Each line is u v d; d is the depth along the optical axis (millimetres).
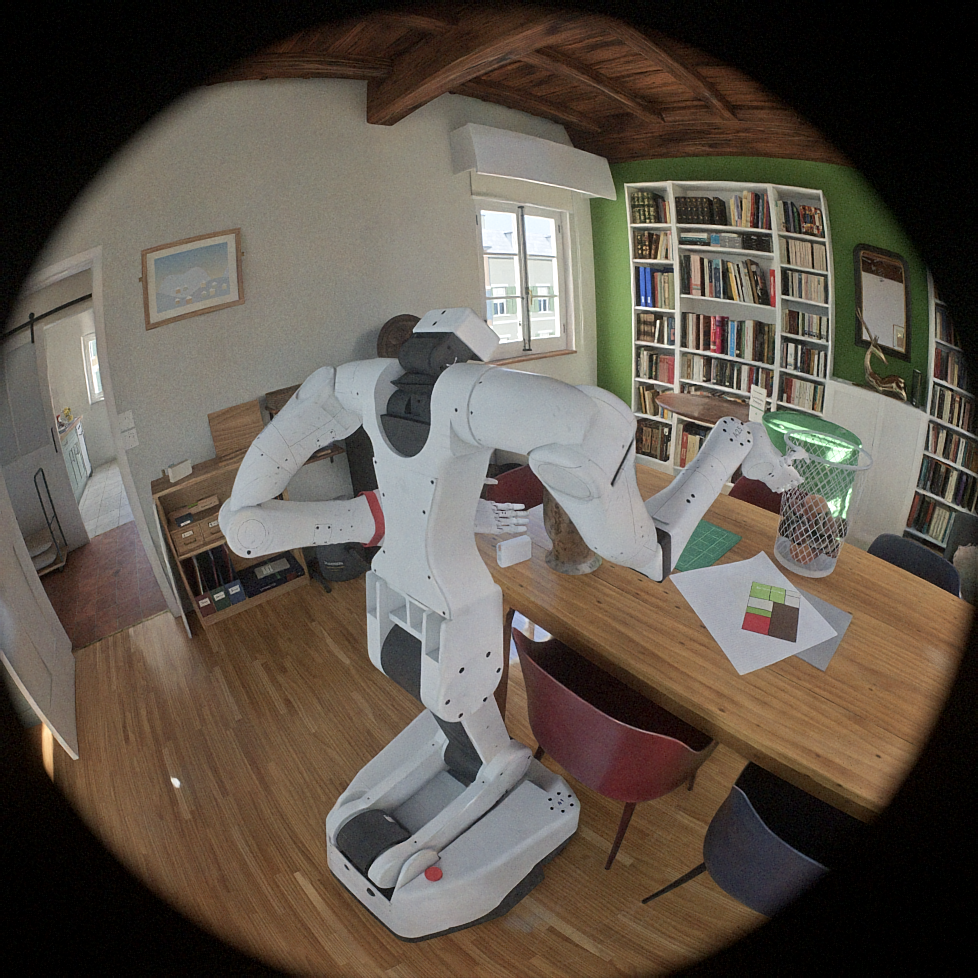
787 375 2571
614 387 3969
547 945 787
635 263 3095
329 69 1433
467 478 636
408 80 1567
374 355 2638
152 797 1138
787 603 953
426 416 613
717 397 2886
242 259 1914
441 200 2527
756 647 849
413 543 667
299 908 874
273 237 1975
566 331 3758
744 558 1161
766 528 1293
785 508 1096
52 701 1186
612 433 483
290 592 2453
